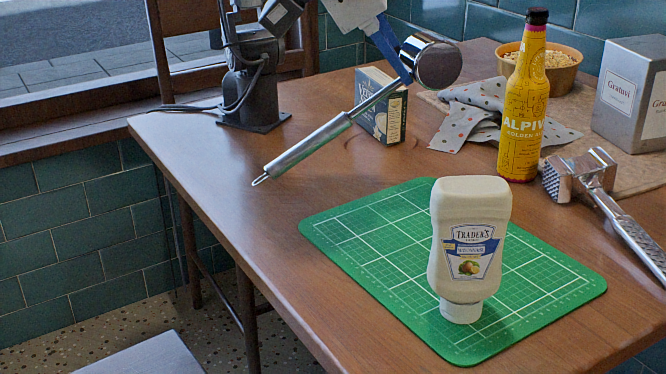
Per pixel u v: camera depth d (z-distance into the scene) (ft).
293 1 2.382
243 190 2.924
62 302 5.705
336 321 2.161
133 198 5.651
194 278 5.794
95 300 5.868
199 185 2.972
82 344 5.639
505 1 4.555
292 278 2.365
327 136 2.553
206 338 5.672
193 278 5.794
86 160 5.292
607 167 2.701
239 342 5.621
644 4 3.669
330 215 2.708
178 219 5.969
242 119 3.495
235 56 3.222
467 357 1.992
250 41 3.236
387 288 2.288
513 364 1.976
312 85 4.022
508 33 4.618
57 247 5.470
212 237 6.249
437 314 2.164
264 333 5.711
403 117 3.227
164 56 4.838
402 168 3.069
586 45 4.079
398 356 2.016
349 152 3.224
